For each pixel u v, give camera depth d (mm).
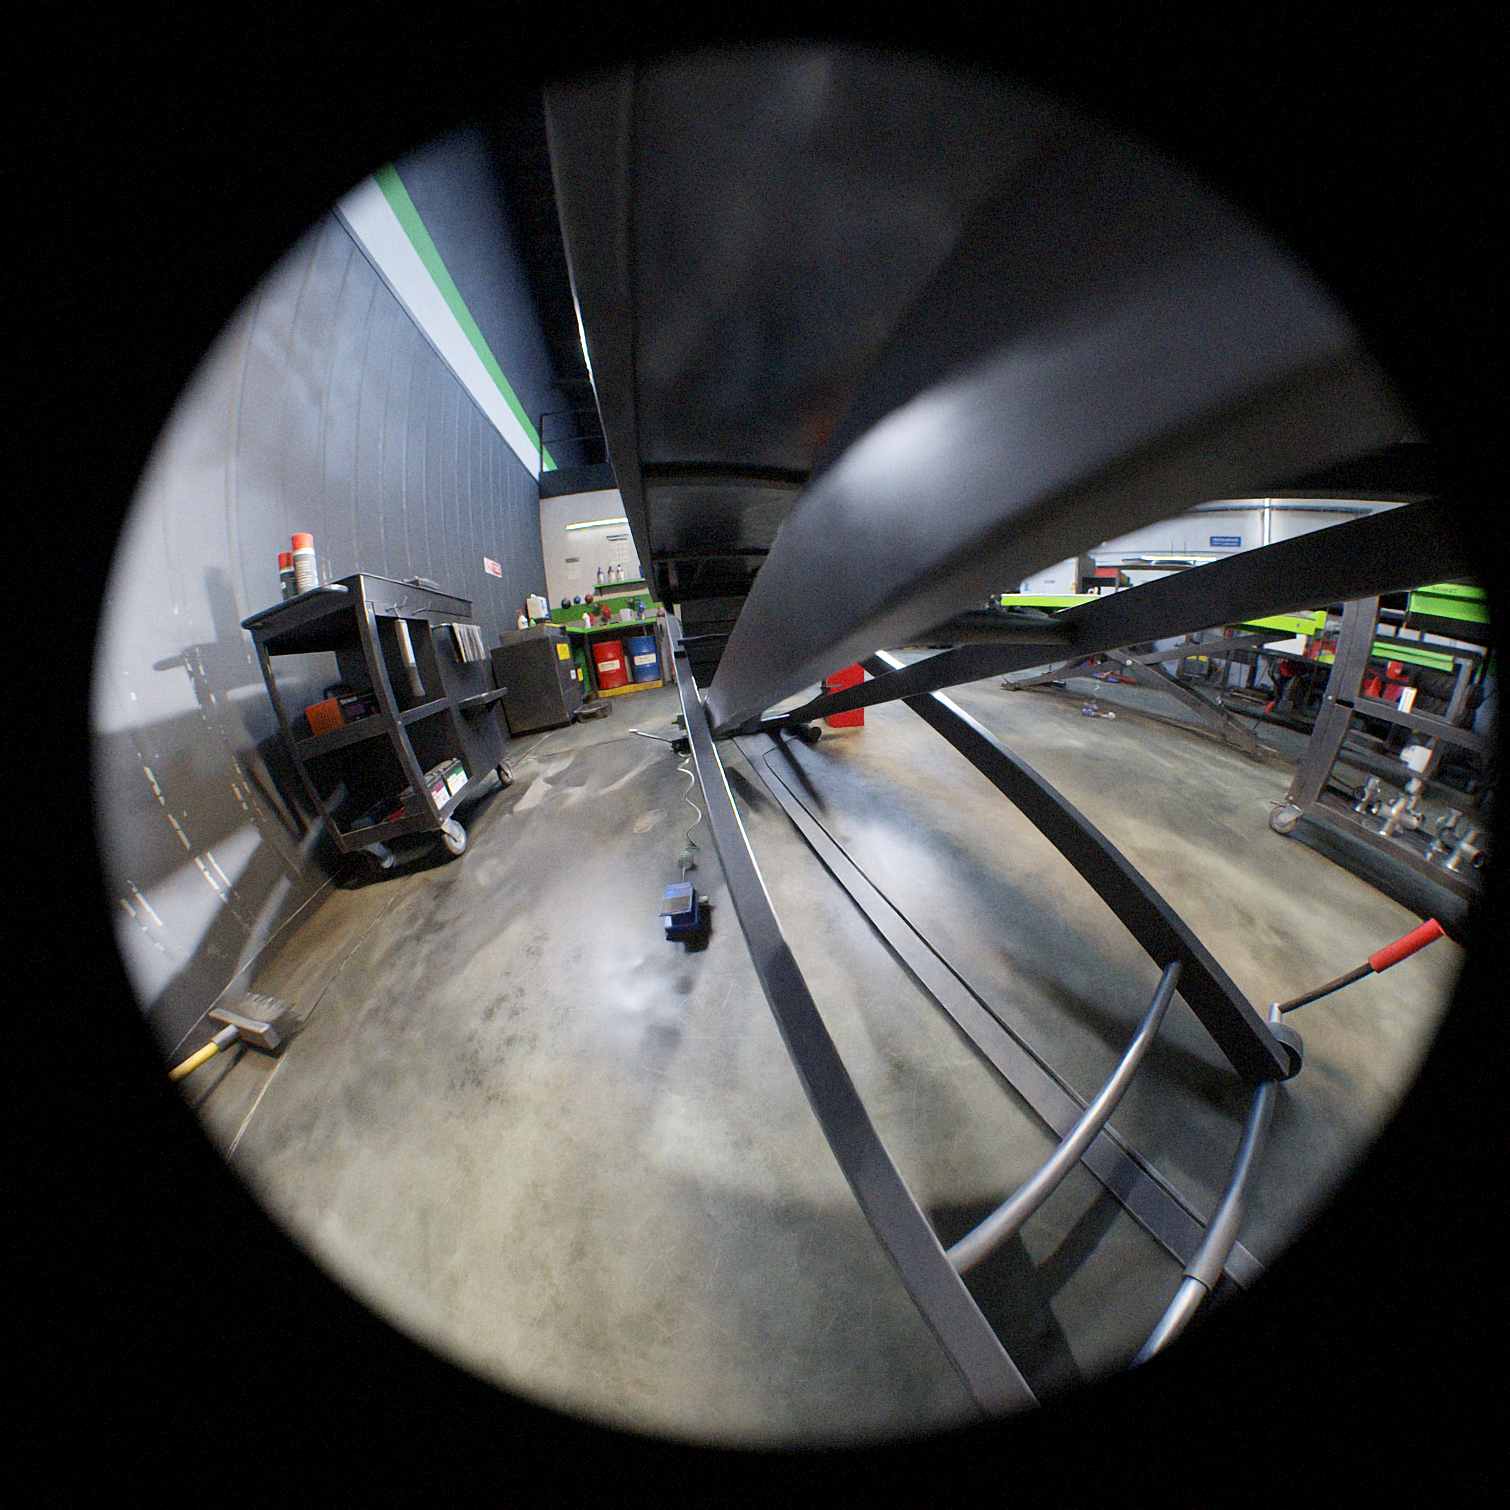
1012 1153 162
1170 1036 195
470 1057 239
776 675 167
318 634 353
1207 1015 156
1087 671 1789
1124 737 1264
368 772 685
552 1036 317
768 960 244
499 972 399
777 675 165
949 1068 286
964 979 402
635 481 274
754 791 1095
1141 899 282
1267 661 2034
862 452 65
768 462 336
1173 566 2160
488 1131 155
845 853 745
